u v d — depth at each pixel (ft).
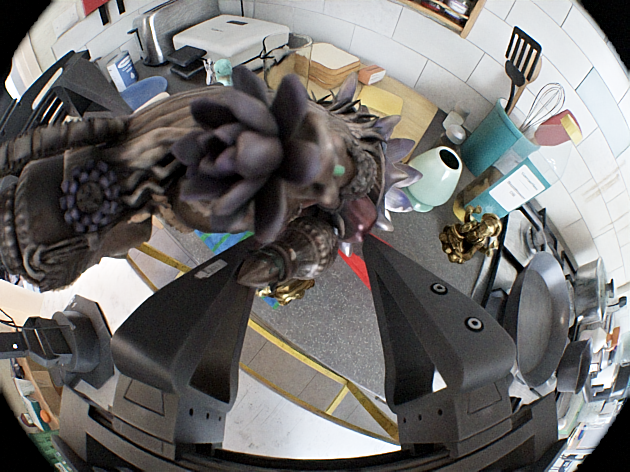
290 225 0.294
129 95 1.249
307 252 0.276
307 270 0.285
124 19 0.884
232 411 0.970
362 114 0.321
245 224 0.167
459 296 0.191
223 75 0.819
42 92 0.548
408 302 0.210
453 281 1.049
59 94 0.180
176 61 1.081
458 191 1.249
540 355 0.778
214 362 0.219
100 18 0.604
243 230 0.178
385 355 0.258
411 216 1.141
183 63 1.070
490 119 1.012
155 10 0.927
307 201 0.214
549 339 0.813
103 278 1.090
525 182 0.692
